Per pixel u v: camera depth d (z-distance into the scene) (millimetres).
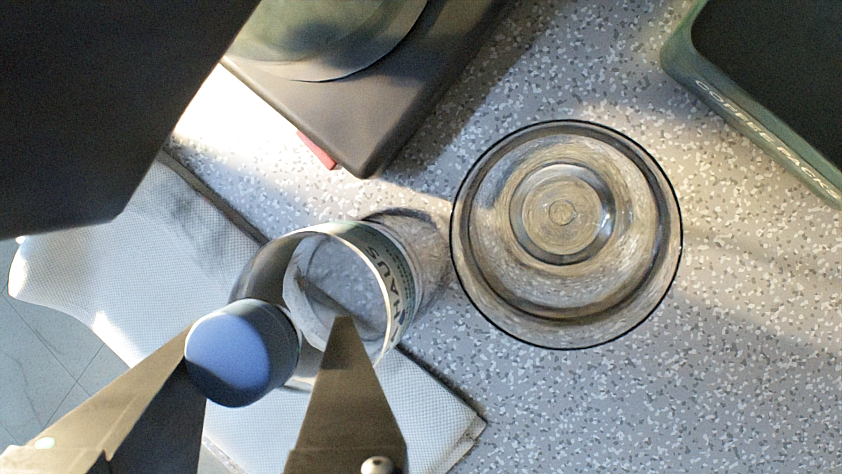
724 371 348
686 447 357
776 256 335
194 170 403
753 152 332
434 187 372
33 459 131
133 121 123
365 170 343
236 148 395
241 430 405
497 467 382
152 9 104
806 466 342
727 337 345
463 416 374
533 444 376
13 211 109
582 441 370
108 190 133
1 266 1512
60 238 392
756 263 338
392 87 334
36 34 86
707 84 289
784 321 338
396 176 376
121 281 414
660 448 360
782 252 334
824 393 336
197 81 133
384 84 335
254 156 393
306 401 396
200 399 195
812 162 272
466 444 379
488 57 357
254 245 387
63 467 129
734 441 350
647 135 343
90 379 1487
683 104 337
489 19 323
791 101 322
